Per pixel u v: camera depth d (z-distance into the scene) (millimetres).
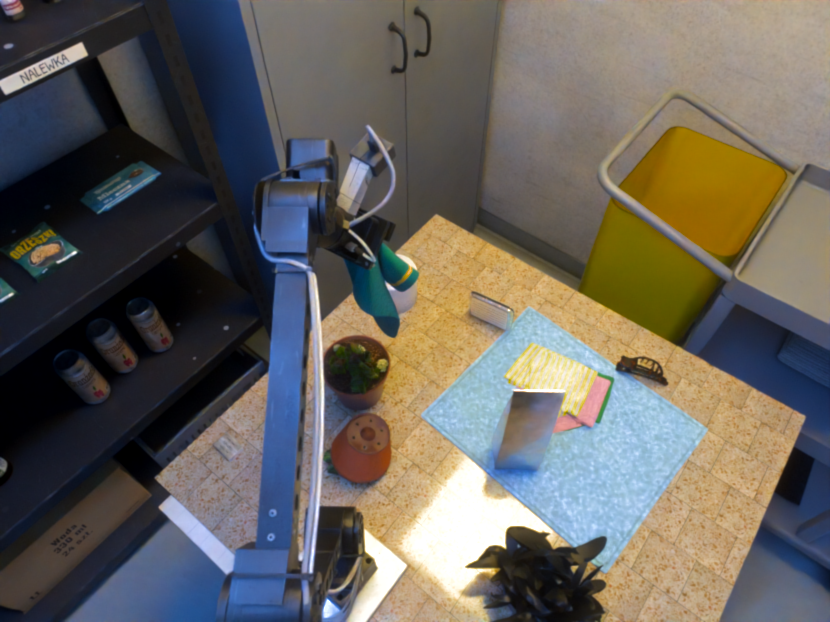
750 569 1723
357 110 1449
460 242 1515
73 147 1385
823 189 1426
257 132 1289
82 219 1236
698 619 1007
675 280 1362
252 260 1454
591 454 1175
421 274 1453
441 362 1304
